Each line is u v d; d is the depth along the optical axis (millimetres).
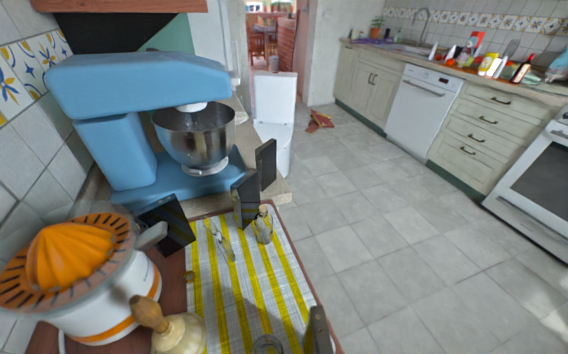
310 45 2982
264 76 1785
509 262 1449
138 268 329
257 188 490
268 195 603
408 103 2223
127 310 322
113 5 560
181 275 427
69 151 539
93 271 282
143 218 377
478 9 2009
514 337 1125
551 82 1520
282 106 1925
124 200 517
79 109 413
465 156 1842
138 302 240
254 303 389
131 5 571
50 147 476
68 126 555
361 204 1829
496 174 1660
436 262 1438
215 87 472
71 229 274
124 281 301
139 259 332
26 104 436
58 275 258
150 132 860
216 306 384
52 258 255
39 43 514
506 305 1243
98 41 653
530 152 1442
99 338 316
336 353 338
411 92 2167
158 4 588
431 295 1277
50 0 520
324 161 2296
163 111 573
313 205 1809
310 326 264
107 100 420
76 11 545
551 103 1299
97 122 436
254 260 452
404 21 2701
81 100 406
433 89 1959
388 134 2552
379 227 1649
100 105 421
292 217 1706
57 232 262
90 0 541
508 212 1629
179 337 304
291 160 2298
